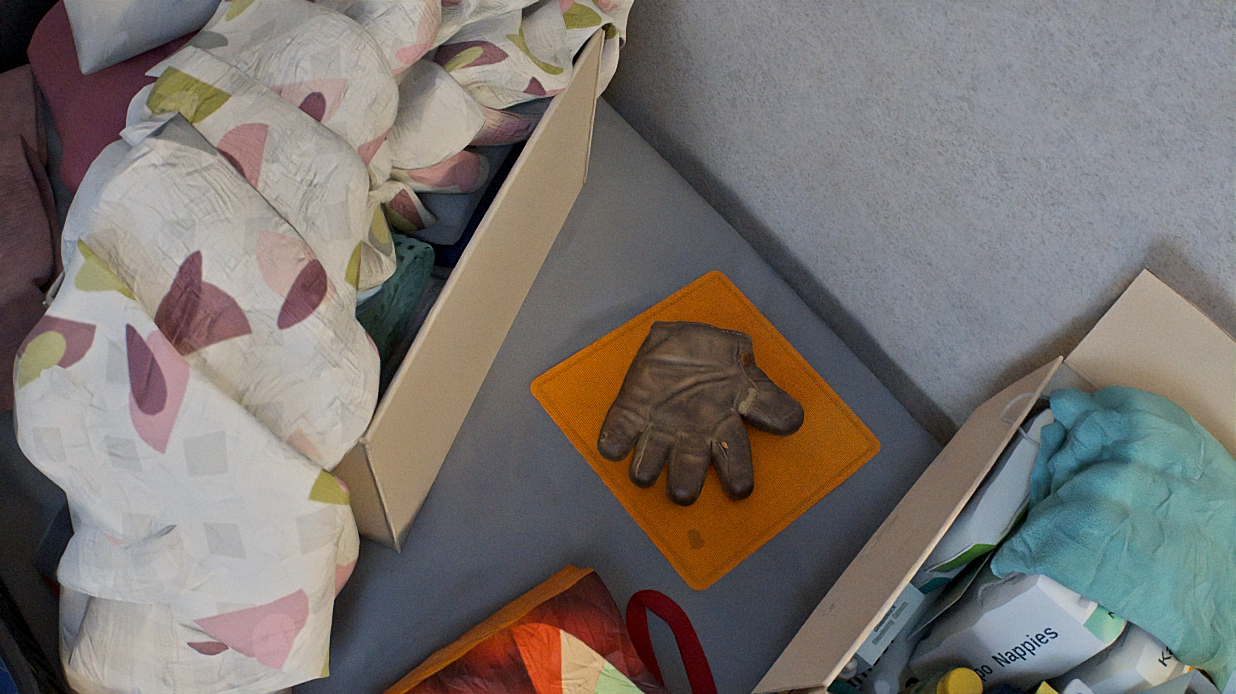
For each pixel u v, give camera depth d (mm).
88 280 652
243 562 706
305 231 738
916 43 931
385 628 961
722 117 1270
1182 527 691
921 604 983
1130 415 739
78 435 678
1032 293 977
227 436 670
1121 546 681
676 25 1242
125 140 726
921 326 1158
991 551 864
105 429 676
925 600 986
